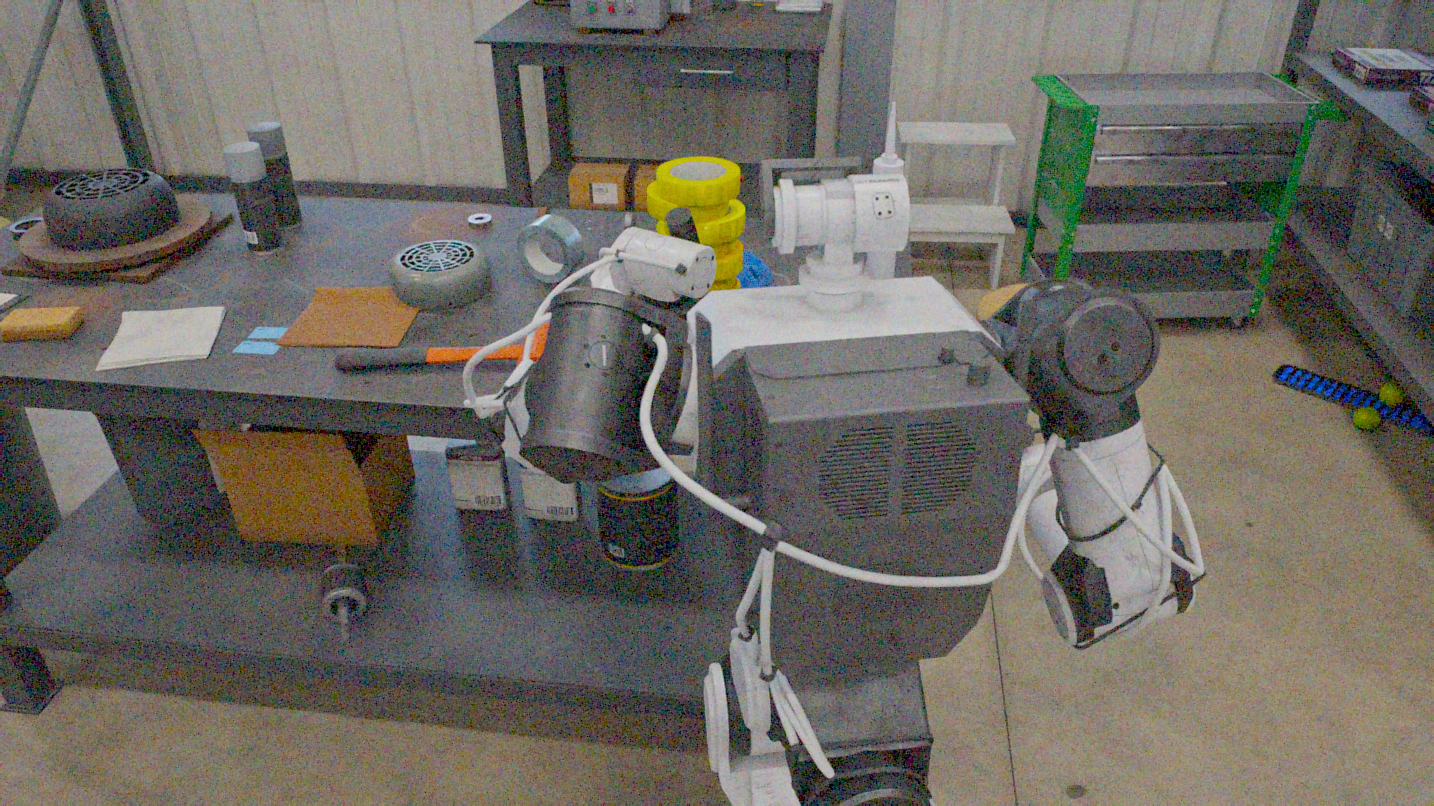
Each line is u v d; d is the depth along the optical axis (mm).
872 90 3923
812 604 860
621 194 3722
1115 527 953
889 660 933
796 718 952
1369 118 2903
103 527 2251
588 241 2012
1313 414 3054
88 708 2145
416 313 1759
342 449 2025
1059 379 887
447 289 1759
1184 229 3246
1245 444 2926
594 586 2087
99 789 1977
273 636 1973
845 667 931
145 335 1693
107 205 1877
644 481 2057
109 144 4599
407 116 4351
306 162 4527
